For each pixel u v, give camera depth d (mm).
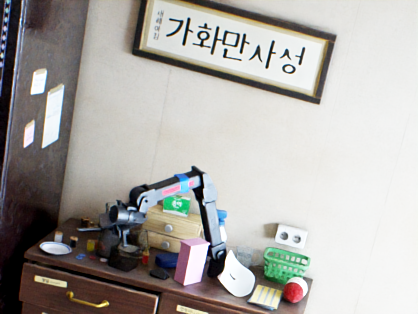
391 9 3193
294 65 3268
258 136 3382
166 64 3309
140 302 3068
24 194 3088
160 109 3369
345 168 3405
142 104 3367
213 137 3394
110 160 3451
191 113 3368
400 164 3387
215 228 3202
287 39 3237
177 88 3338
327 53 3238
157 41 3268
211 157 3422
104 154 3444
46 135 3153
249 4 3217
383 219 3466
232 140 3394
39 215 3300
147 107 3370
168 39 3263
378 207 3450
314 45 3239
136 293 3057
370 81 3286
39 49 2882
